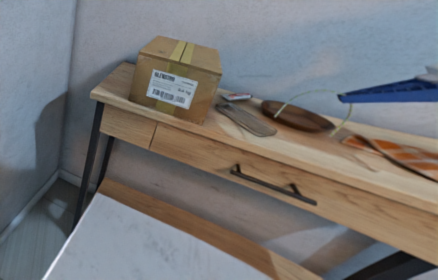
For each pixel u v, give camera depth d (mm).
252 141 491
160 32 827
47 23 816
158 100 583
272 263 801
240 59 713
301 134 531
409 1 525
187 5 746
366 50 570
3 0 599
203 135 539
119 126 680
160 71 556
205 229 900
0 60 662
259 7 640
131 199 1039
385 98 427
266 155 475
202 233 883
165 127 603
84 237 266
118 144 1093
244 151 512
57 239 1020
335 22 575
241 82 733
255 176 516
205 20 732
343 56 589
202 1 717
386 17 542
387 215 430
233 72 737
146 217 294
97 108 696
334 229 741
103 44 963
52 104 1042
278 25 631
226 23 701
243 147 496
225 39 718
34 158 1043
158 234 271
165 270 233
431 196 398
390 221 432
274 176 494
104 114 693
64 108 1175
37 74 859
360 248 730
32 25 744
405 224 425
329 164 439
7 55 682
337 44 587
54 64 950
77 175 1310
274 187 466
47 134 1089
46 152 1141
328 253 776
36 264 909
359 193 434
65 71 1059
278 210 802
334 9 569
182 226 911
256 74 701
